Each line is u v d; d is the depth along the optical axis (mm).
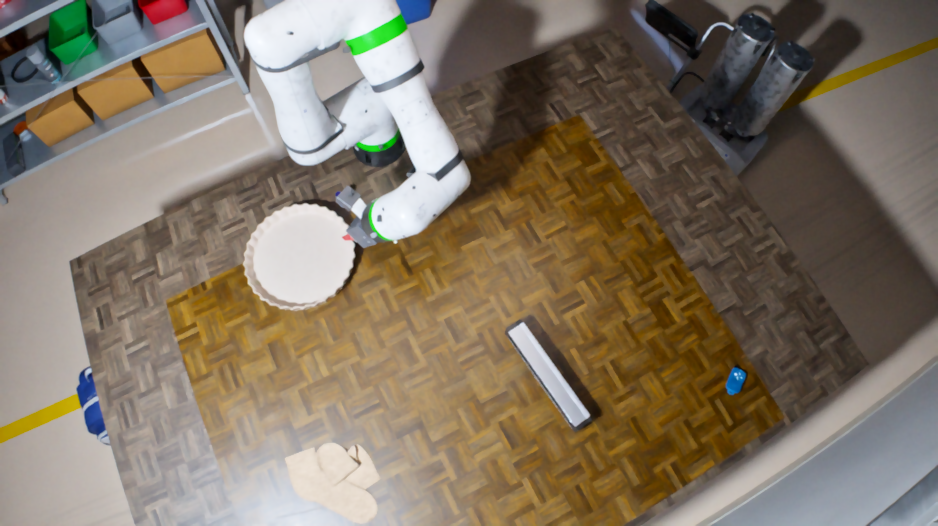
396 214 1107
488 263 1427
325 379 1307
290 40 928
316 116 1188
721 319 1374
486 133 1583
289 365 1319
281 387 1298
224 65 2606
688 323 1369
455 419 1276
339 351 1334
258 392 1292
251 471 1220
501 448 1251
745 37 1971
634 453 1247
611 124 1602
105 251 1431
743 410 1284
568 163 1546
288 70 981
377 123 1366
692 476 1225
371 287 1399
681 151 1570
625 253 1442
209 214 1477
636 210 1492
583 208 1492
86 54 2170
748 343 1350
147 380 1296
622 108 1626
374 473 1223
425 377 1313
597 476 1227
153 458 1223
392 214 1116
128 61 2335
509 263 1428
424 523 1185
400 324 1363
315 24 939
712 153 1570
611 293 1399
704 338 1354
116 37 2183
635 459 1241
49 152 2425
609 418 1278
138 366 1309
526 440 1258
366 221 1220
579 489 1216
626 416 1280
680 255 1442
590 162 1549
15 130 2454
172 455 1228
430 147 1133
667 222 1479
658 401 1294
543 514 1195
